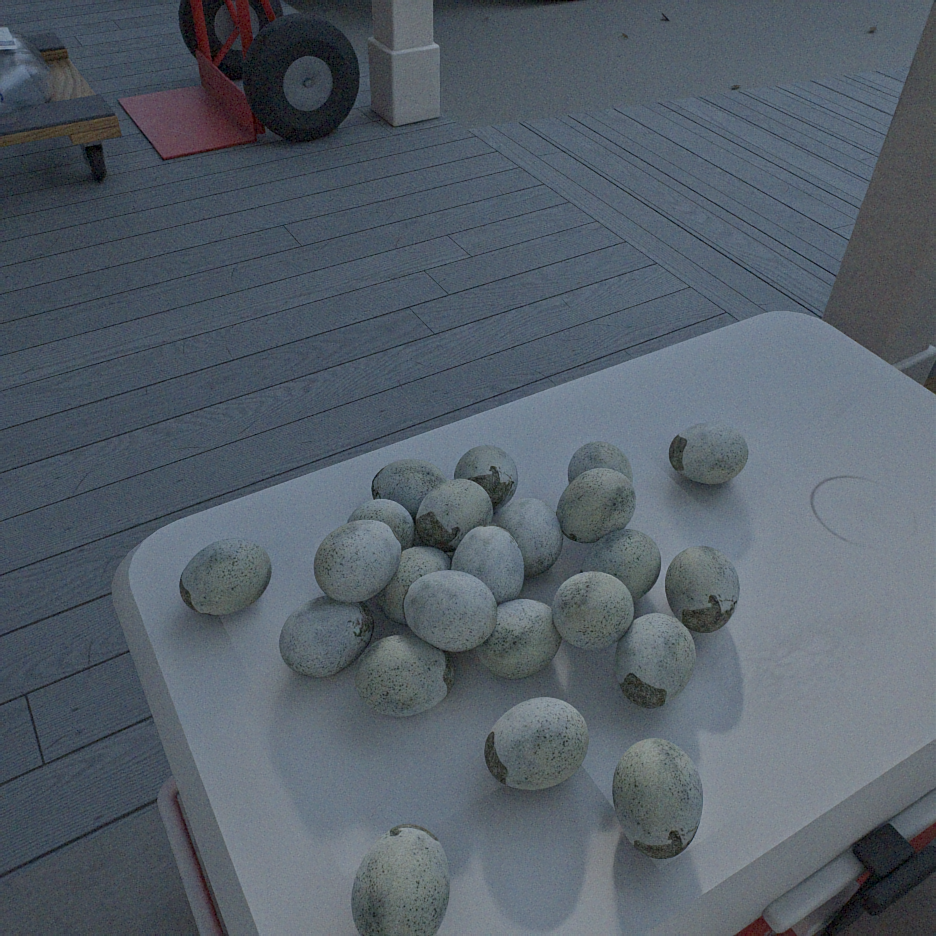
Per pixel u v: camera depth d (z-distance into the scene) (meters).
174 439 1.188
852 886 0.509
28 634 0.951
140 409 1.232
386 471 0.540
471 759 0.438
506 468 0.541
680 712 0.461
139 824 0.802
